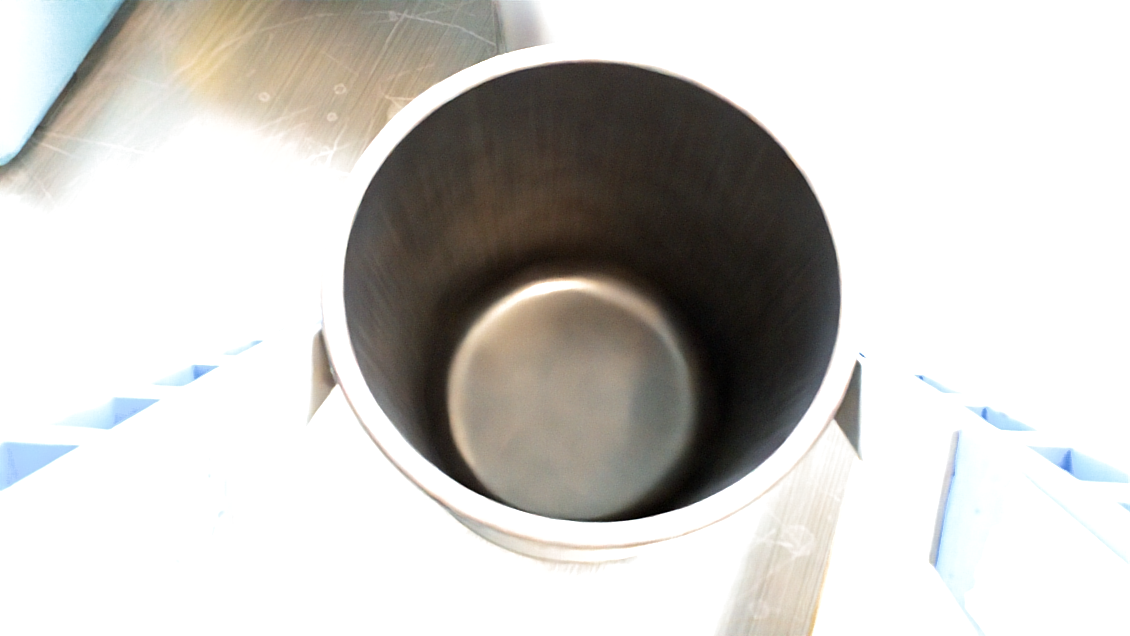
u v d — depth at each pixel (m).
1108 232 0.245
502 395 0.214
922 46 0.264
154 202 0.239
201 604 0.204
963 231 0.243
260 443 0.113
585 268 0.223
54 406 0.089
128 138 0.245
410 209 0.161
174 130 0.247
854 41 0.264
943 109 0.257
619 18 0.264
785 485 0.218
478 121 0.157
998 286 0.167
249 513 0.211
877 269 0.238
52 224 0.236
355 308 0.141
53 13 0.225
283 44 0.258
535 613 0.205
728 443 0.187
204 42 0.257
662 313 0.221
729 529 0.213
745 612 0.207
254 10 0.261
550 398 0.214
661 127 0.163
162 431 0.087
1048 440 0.095
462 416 0.212
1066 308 0.152
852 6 0.269
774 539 0.213
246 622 0.203
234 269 0.233
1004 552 0.089
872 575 0.163
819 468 0.219
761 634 0.205
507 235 0.202
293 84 0.253
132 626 0.083
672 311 0.220
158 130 0.246
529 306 0.222
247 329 0.227
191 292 0.230
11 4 0.211
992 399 0.111
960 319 0.174
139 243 0.235
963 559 0.098
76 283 0.230
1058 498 0.080
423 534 0.211
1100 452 0.091
